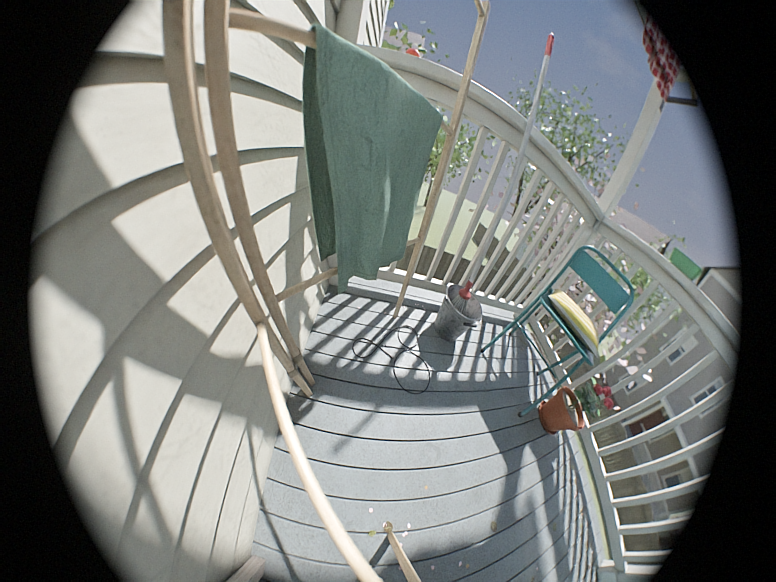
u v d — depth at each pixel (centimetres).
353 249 32.0
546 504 28.5
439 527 29.3
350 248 31.2
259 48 9.5
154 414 6.5
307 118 15.2
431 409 57.8
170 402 9.0
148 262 6.9
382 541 25.8
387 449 45.5
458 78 29.4
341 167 19.6
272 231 31.7
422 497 36.0
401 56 27.1
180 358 11.5
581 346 36.3
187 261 12.0
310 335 68.4
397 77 15.4
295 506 27.5
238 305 24.5
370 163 21.9
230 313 22.5
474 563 19.9
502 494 35.3
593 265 43.8
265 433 33.8
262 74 12.6
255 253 17.7
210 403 16.3
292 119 25.6
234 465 19.7
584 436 39.4
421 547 25.0
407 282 69.5
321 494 10.4
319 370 59.1
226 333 21.4
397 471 41.0
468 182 55.4
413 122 22.9
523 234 66.6
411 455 45.2
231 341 22.6
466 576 17.4
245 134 15.6
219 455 16.1
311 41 7.5
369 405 54.9
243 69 9.3
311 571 16.3
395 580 17.9
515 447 48.8
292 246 43.5
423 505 34.2
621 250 34.1
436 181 42.7
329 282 91.6
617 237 35.7
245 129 15.2
